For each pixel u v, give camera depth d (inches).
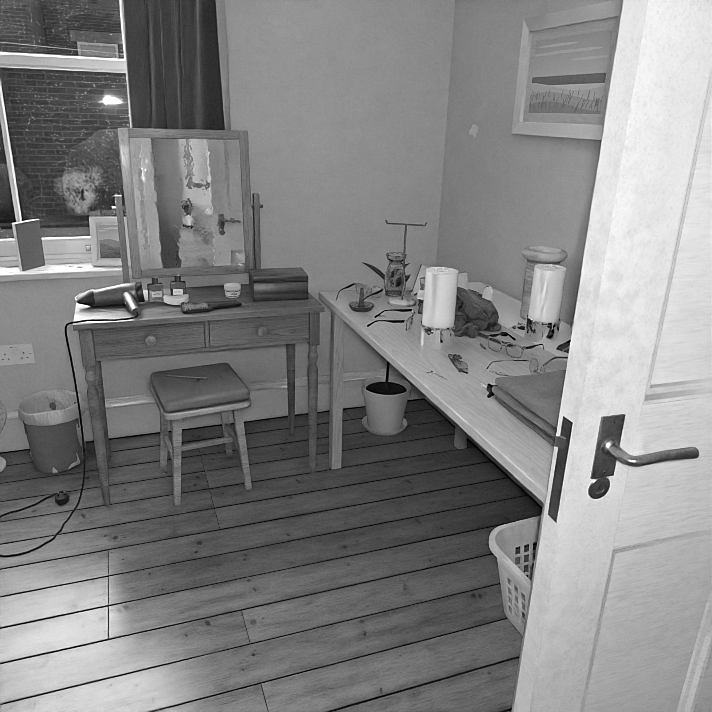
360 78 112.37
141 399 118.04
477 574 86.50
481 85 108.05
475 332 83.33
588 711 48.05
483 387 67.95
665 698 50.62
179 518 96.27
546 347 80.42
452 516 98.86
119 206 95.85
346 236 121.45
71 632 74.85
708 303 37.70
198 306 95.03
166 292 103.45
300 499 101.95
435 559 89.15
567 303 92.30
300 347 126.05
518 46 97.44
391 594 82.39
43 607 78.42
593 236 34.29
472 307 83.57
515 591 82.54
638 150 31.93
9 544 89.41
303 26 106.36
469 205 115.44
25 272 104.85
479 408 63.02
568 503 38.95
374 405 121.31
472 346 80.00
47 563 85.95
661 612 46.61
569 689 45.36
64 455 106.59
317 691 68.26
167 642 73.88
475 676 70.72
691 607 47.52
